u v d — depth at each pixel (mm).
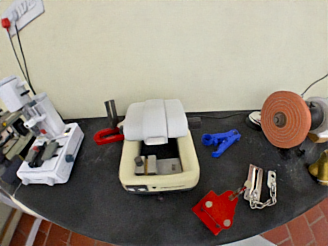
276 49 278
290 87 359
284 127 196
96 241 564
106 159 307
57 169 213
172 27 281
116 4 235
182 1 233
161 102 264
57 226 589
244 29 261
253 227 139
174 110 240
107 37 294
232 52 312
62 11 221
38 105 232
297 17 187
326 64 248
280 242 385
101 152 328
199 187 229
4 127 247
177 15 259
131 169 199
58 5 205
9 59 275
